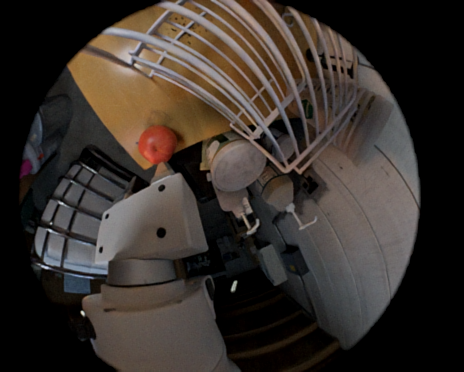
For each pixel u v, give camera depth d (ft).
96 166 1.749
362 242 0.415
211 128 0.725
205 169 1.390
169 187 0.220
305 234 1.724
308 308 1.486
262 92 0.536
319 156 0.920
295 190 1.729
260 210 4.467
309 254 1.641
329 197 0.955
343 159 0.586
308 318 1.330
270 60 0.295
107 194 1.984
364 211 0.420
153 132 0.440
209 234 13.876
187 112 0.563
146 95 0.358
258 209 4.713
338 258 0.806
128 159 2.803
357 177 0.466
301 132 1.027
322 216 1.163
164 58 0.208
